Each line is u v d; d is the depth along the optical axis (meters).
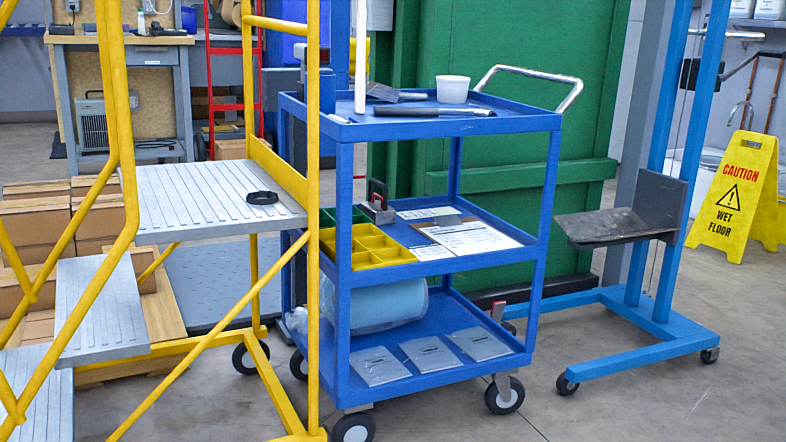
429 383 1.717
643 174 2.254
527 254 1.721
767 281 2.988
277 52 4.326
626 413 1.975
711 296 2.808
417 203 2.103
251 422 1.863
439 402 1.991
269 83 1.969
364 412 1.740
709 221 3.301
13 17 5.437
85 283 1.586
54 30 3.566
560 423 1.915
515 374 2.158
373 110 1.676
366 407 1.684
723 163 3.276
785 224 3.432
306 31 1.269
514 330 2.343
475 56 2.286
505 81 2.372
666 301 2.267
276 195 1.501
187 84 3.962
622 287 2.581
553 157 1.655
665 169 3.975
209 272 2.675
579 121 2.579
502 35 2.306
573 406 1.999
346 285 1.511
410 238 1.828
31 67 5.605
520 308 2.369
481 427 1.883
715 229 3.272
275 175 1.630
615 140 4.902
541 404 2.002
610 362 2.034
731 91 4.197
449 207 2.112
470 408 1.968
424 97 1.938
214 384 2.035
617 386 2.114
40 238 2.293
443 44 2.210
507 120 1.558
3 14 1.506
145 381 2.036
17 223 2.247
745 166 3.188
